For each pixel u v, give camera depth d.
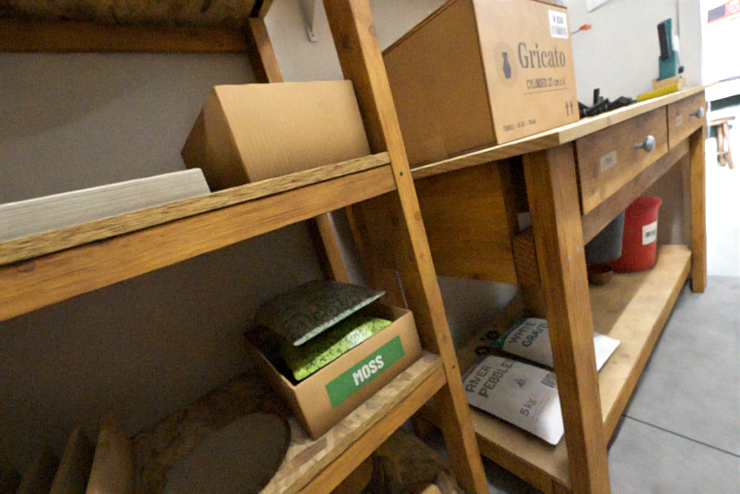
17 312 0.263
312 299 0.587
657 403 0.955
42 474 0.448
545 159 0.433
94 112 0.577
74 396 0.575
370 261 0.892
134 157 0.615
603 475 0.627
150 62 0.625
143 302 0.632
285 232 0.808
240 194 0.366
